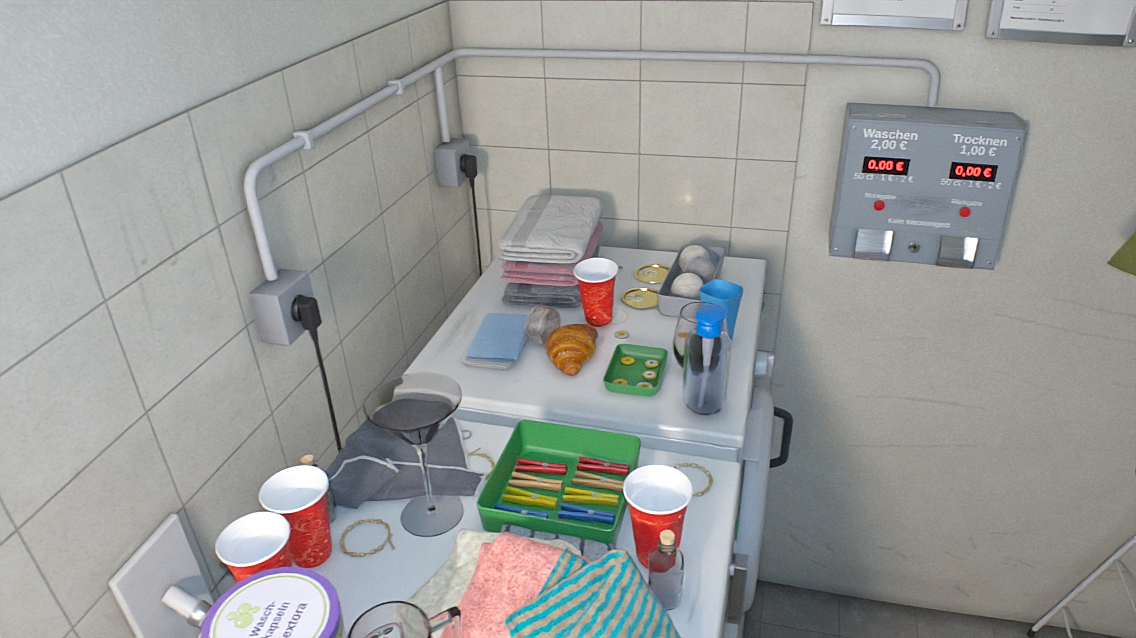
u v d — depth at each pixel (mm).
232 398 1055
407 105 1448
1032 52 1327
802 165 1545
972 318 1605
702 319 1100
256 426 1112
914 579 1995
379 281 1414
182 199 925
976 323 1607
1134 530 1742
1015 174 1337
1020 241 1498
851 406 1790
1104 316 1520
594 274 1412
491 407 1236
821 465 1896
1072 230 1457
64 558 799
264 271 1082
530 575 811
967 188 1374
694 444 1160
